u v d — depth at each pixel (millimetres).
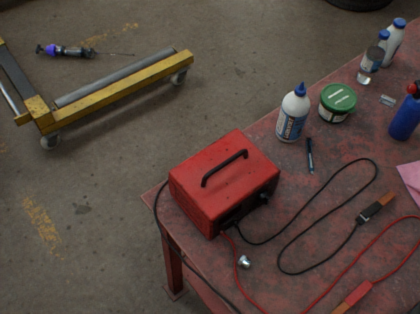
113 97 2489
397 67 1691
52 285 2089
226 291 1220
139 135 2558
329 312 1199
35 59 2846
